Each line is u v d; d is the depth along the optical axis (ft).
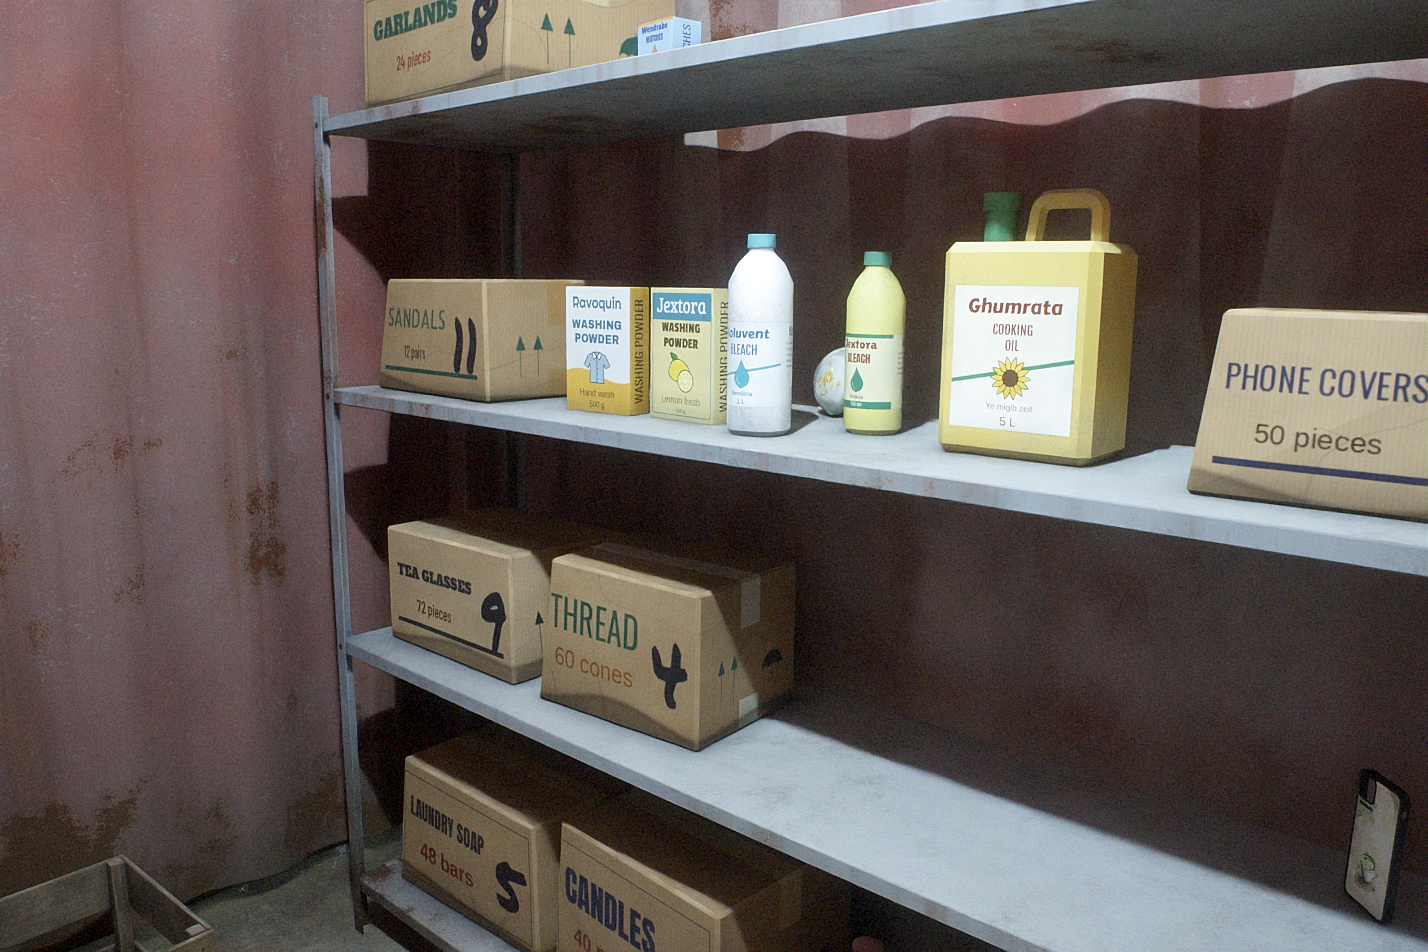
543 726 5.490
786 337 4.596
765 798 4.745
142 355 6.480
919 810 4.643
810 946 5.541
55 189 5.938
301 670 7.525
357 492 7.601
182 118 6.444
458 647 6.355
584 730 5.448
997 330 4.052
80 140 5.984
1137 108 4.655
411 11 5.813
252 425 6.953
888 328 4.628
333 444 6.512
